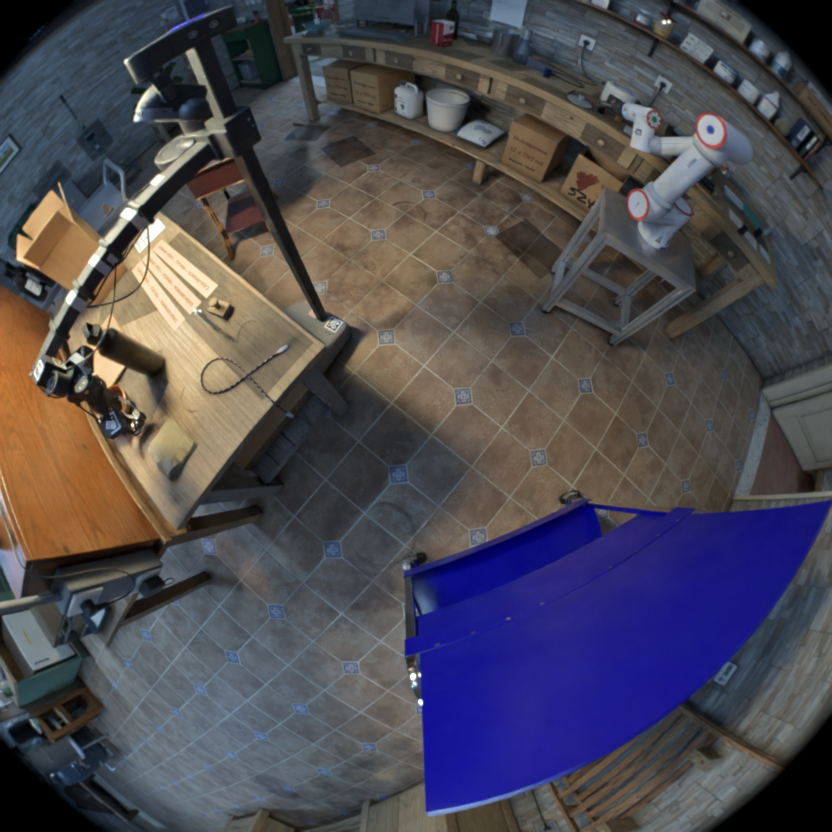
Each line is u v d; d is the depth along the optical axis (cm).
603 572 55.5
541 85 88.6
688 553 41.8
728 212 77.8
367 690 118.4
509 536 110.9
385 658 122.8
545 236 167.9
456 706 31.3
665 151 65.8
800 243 67.8
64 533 35.2
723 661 14.6
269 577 130.0
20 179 83.3
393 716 114.7
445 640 54.7
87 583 34.2
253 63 187.4
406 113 160.8
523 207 172.3
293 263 94.0
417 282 159.3
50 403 54.3
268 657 120.7
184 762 90.8
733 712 37.1
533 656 37.7
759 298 120.9
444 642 53.8
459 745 22.6
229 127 40.8
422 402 147.1
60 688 68.5
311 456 141.7
